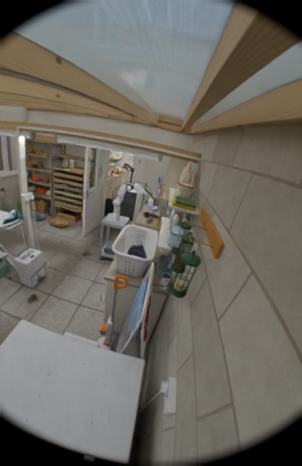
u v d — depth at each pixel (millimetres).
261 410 209
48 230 3331
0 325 1479
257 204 431
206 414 349
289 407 167
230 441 232
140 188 2417
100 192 3583
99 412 633
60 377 728
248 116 503
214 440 273
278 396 194
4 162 3040
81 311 1948
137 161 8382
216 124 975
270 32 89
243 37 107
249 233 441
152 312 1569
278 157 367
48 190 3971
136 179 8805
